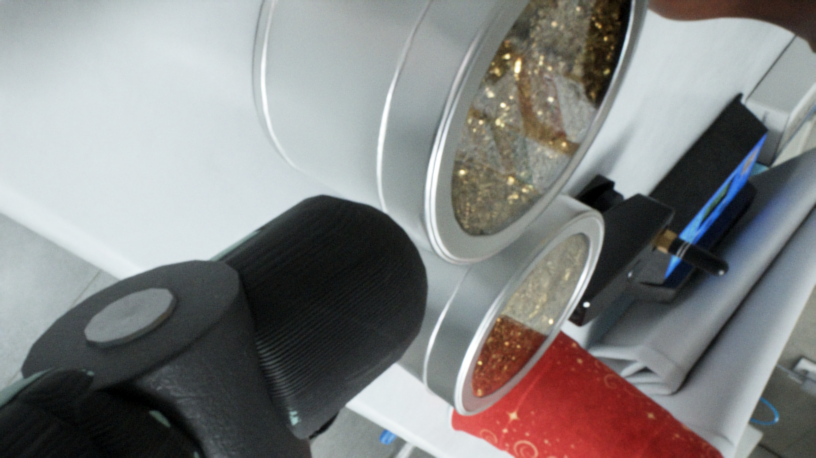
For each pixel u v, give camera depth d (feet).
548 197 0.507
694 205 1.258
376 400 0.880
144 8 0.366
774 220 1.369
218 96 0.433
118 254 0.446
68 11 0.338
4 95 0.338
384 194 0.409
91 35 0.353
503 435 1.067
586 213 0.591
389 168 0.389
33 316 4.502
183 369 0.202
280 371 0.228
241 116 0.456
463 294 0.567
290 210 0.280
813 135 2.562
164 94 0.404
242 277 0.239
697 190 1.271
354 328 0.243
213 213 0.487
